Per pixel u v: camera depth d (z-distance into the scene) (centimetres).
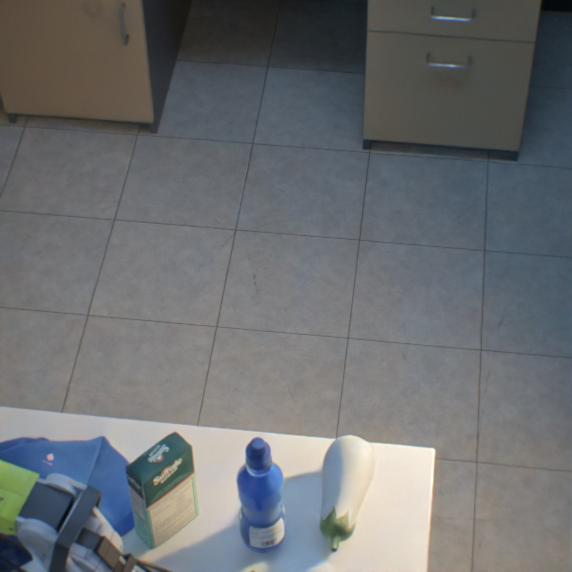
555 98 374.3
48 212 349.5
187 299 330.2
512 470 297.5
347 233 343.2
